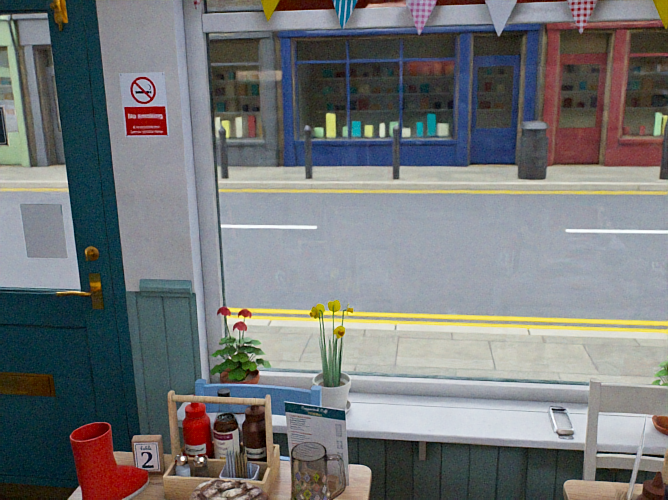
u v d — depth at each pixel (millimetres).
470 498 2194
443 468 2180
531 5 1852
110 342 2244
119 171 2078
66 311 2238
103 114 2037
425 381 2195
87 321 2236
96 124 2049
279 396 1830
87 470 1395
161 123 2016
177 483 1462
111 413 2316
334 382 2053
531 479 2145
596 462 1840
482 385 2164
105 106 2030
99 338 2246
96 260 2173
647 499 1201
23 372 2340
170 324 2189
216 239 2171
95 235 2150
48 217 2178
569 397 2130
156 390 2261
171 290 2138
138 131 2033
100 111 2036
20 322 2276
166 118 2009
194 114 2070
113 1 1944
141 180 2075
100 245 2157
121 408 2305
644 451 1875
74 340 2276
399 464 2200
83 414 2349
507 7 1788
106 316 2221
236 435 1531
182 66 2000
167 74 1977
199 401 1485
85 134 2067
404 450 2184
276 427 2026
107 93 2018
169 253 2124
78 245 2168
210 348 2271
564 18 1848
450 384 2178
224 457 1530
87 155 2083
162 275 2148
